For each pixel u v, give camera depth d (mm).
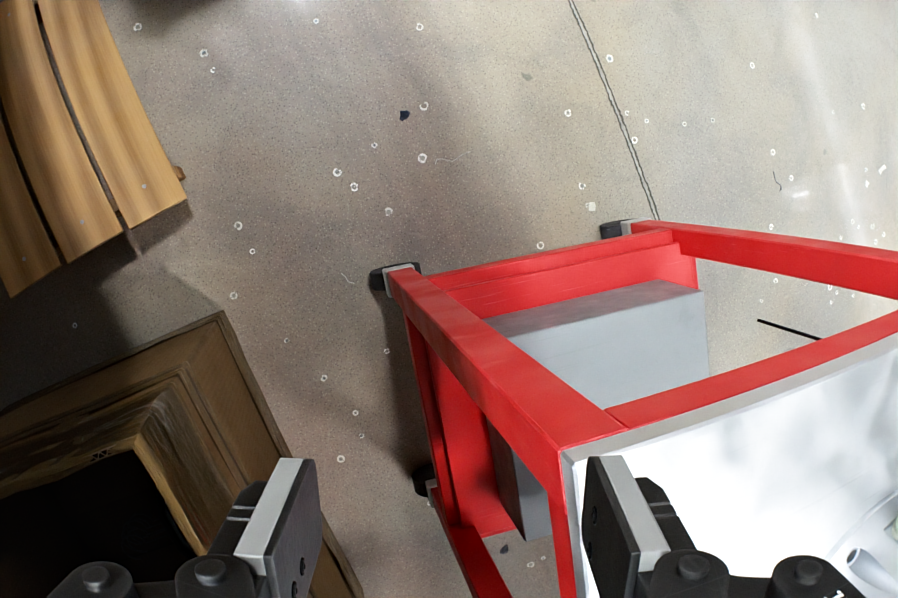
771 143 1035
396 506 981
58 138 704
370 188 902
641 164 986
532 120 938
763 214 1050
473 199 936
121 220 832
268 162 867
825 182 1074
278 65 849
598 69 948
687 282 786
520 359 382
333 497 957
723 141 1013
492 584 646
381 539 984
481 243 948
